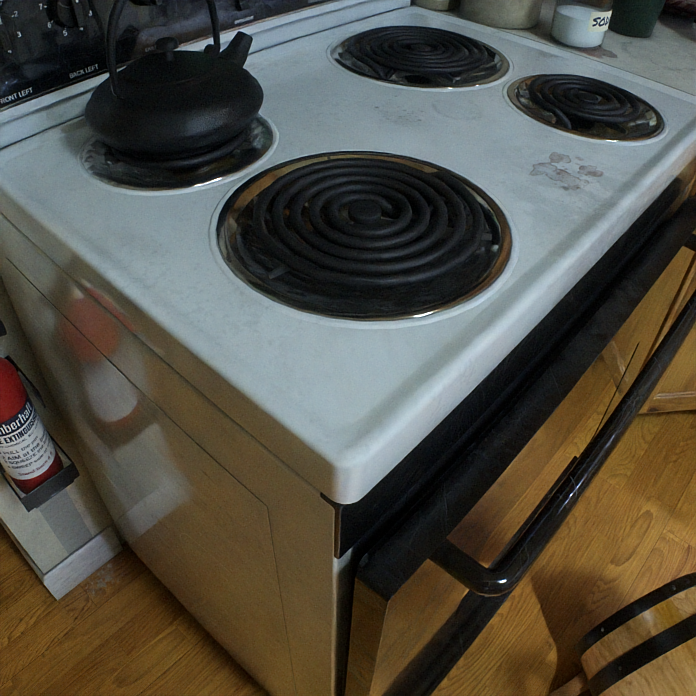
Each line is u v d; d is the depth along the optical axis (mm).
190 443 519
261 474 441
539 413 535
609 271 658
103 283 473
